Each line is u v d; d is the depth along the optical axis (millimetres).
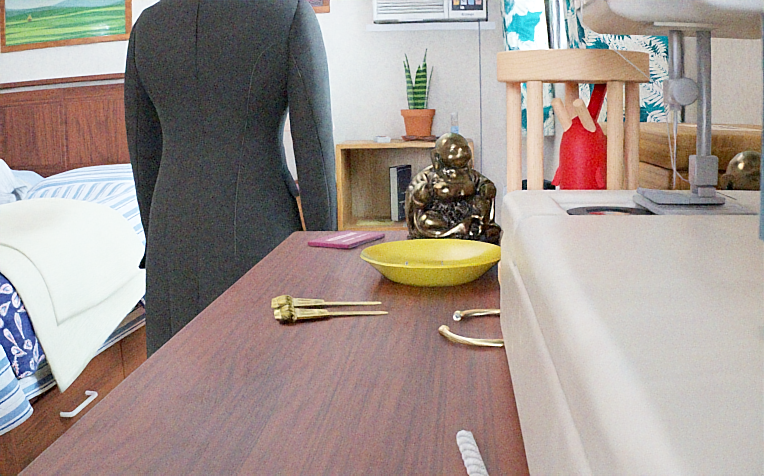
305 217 1399
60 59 3404
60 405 1933
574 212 361
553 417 195
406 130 3204
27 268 1755
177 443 314
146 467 291
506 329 377
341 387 377
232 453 305
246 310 521
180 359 422
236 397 366
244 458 301
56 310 1806
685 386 128
